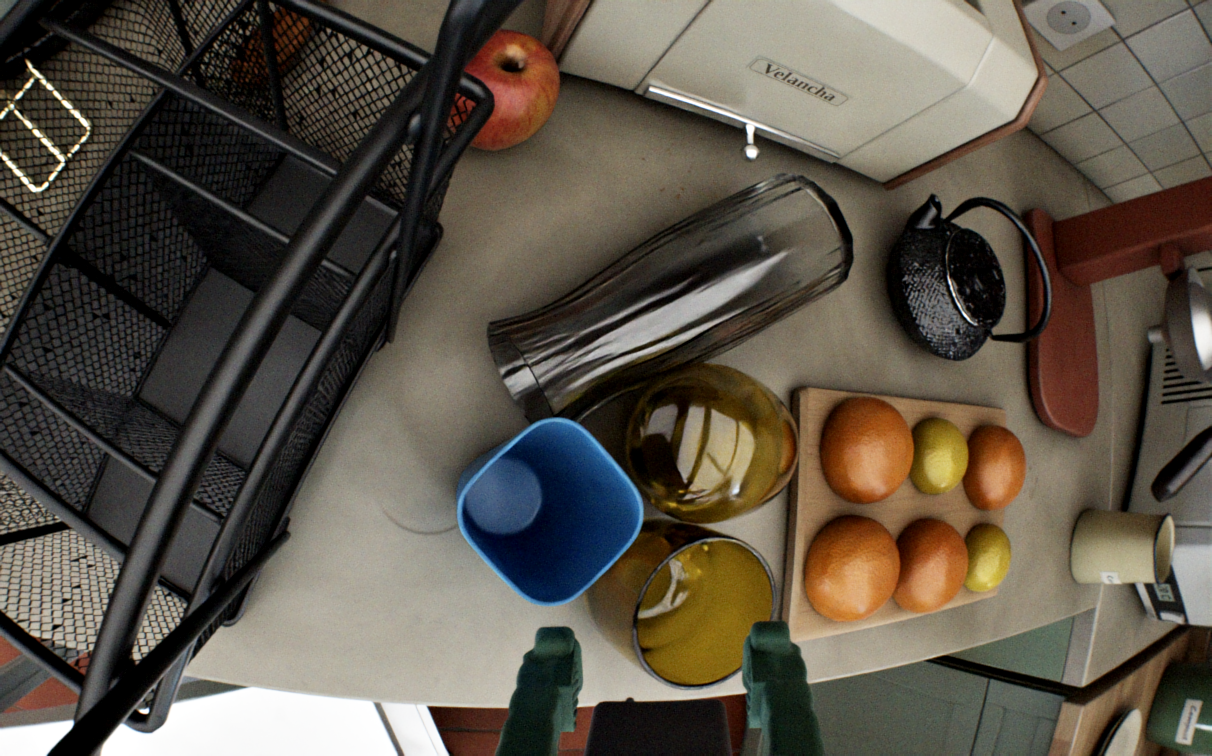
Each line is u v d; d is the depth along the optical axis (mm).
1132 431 602
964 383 463
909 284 401
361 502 307
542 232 354
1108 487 561
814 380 405
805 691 185
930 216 400
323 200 92
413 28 340
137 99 279
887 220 450
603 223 367
